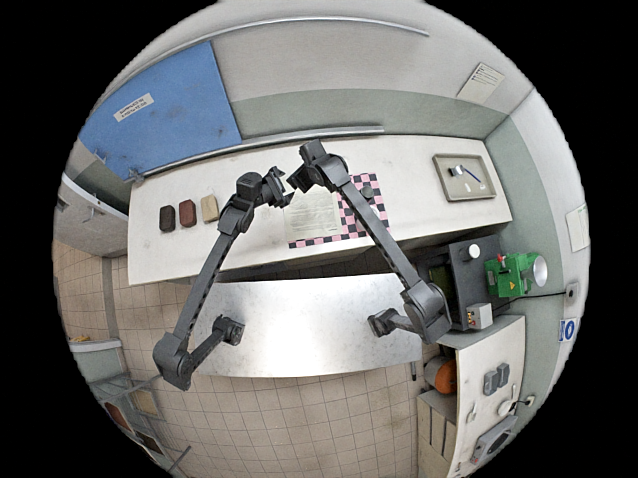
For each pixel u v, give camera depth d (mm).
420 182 1158
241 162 1105
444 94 863
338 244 1064
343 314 1016
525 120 815
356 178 1127
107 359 1324
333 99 887
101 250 1494
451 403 1365
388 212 1111
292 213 1070
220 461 1505
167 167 1062
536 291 1027
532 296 1047
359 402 1756
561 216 750
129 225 1001
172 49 389
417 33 478
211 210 994
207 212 990
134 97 495
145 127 683
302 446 1634
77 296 1640
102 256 1773
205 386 1679
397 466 1614
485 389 976
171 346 422
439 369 1567
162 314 1762
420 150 1199
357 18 448
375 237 531
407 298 508
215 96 687
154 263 981
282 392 1732
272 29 478
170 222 968
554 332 802
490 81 681
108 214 1002
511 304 1281
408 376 1824
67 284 1627
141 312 1740
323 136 1157
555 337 779
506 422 888
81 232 1022
